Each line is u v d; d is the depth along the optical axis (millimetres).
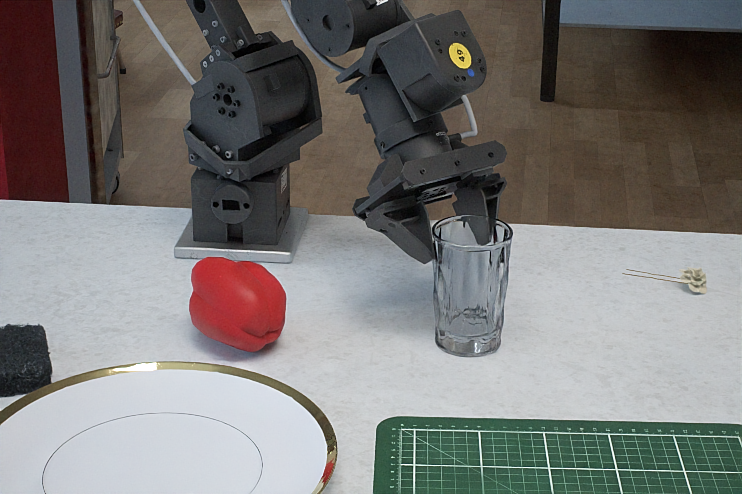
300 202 3598
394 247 1439
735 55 4800
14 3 2459
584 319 1297
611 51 4832
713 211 3564
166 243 1444
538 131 4095
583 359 1228
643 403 1161
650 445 1098
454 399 1165
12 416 1098
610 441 1103
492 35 5001
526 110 4264
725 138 4052
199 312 1221
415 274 1381
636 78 4559
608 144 4000
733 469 1069
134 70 4599
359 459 1082
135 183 3708
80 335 1262
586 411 1149
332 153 3920
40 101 2615
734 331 1277
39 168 2630
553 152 3939
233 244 1413
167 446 1084
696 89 4460
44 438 1088
